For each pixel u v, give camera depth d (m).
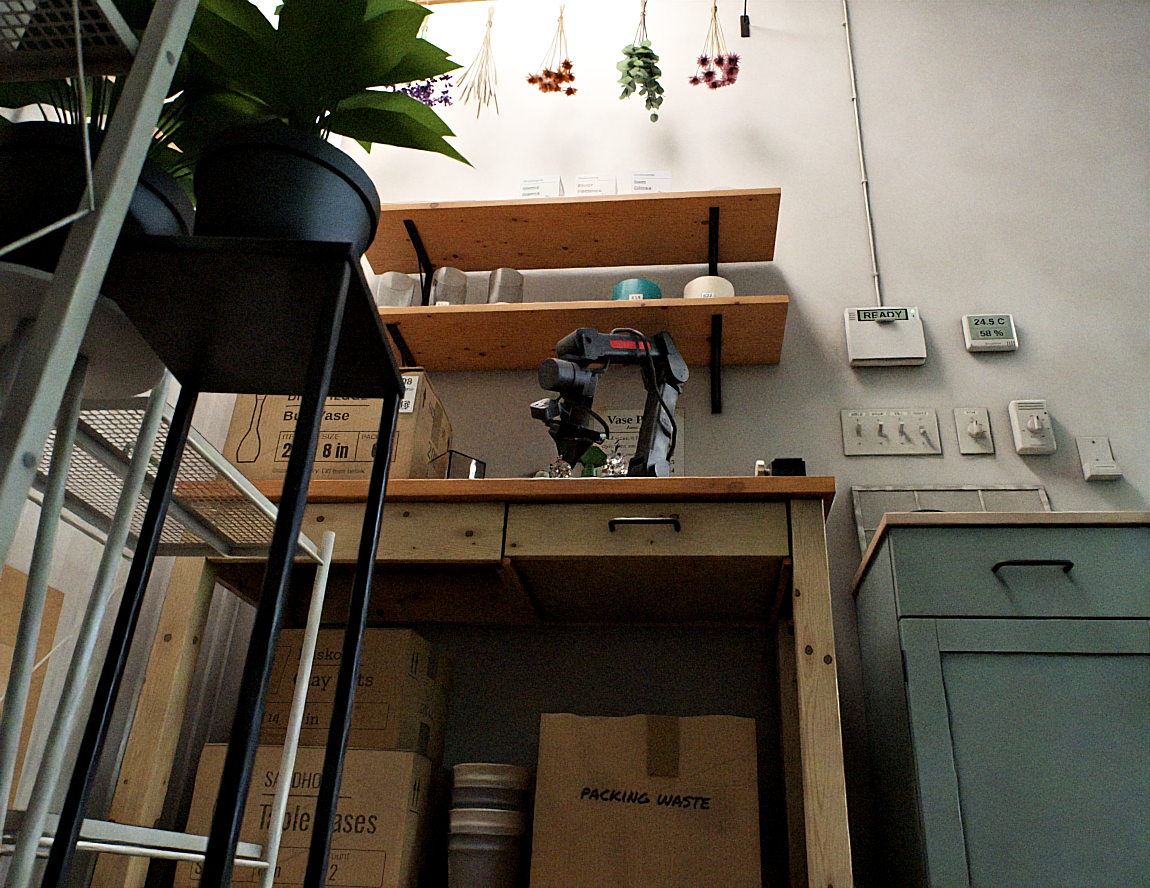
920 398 2.032
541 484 1.535
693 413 2.078
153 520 0.814
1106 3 2.515
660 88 2.390
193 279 0.726
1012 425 1.967
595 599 1.709
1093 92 2.377
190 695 1.803
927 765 1.334
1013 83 2.421
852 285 2.188
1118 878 1.247
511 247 2.224
